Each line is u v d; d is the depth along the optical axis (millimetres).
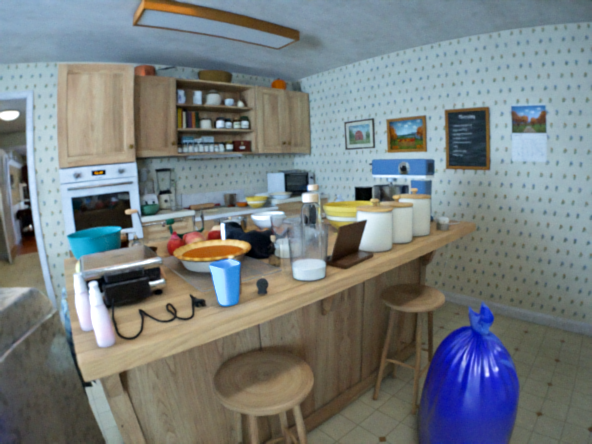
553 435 1095
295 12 1978
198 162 3240
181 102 2817
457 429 959
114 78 2045
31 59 1900
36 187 2191
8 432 427
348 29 2291
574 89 1730
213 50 2602
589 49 1563
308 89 3722
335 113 3477
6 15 1177
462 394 981
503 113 2183
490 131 2293
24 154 7657
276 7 1887
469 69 2308
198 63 2909
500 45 2064
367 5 1868
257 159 3731
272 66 3226
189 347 623
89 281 682
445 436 997
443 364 1118
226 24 1944
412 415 1445
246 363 990
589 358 1589
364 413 1497
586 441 983
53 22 1478
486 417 915
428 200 1382
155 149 2609
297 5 1872
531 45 1883
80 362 472
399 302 1416
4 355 494
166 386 897
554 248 2043
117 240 1056
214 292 828
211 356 1002
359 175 3374
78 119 1921
